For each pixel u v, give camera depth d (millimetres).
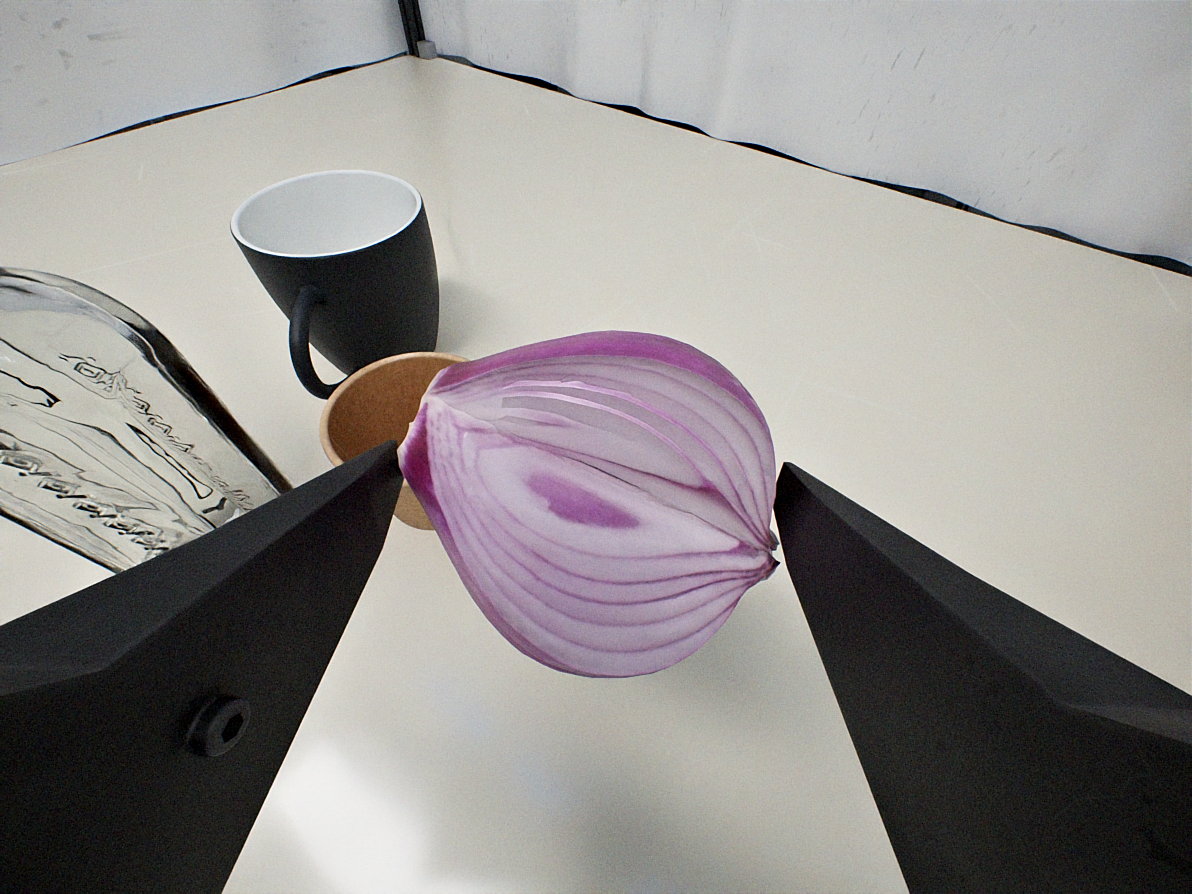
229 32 519
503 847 157
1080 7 350
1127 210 395
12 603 198
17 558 210
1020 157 413
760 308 343
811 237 408
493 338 312
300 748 171
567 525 90
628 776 170
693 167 486
